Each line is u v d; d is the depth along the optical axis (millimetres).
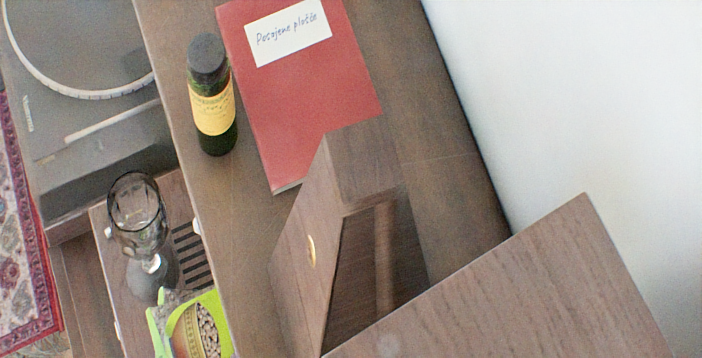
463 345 569
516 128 852
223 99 888
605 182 718
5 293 2265
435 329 572
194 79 868
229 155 946
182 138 952
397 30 991
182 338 1318
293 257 822
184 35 987
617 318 575
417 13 997
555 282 582
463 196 934
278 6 989
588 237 591
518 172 874
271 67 967
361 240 721
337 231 709
